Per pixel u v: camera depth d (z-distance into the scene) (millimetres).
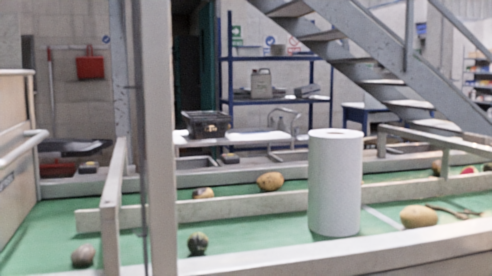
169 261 593
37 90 4078
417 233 801
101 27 4153
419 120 3688
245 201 1030
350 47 5774
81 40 4121
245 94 3650
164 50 549
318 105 5774
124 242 892
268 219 1023
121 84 2282
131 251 847
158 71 551
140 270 663
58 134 4190
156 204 576
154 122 559
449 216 1025
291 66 5587
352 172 898
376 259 738
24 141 1056
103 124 4293
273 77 5542
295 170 1386
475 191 1230
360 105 3972
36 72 4051
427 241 764
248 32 5365
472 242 796
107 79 4240
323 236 916
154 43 545
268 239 902
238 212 1029
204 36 4957
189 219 999
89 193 1221
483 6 10385
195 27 7642
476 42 2870
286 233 935
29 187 1080
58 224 996
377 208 1098
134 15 540
